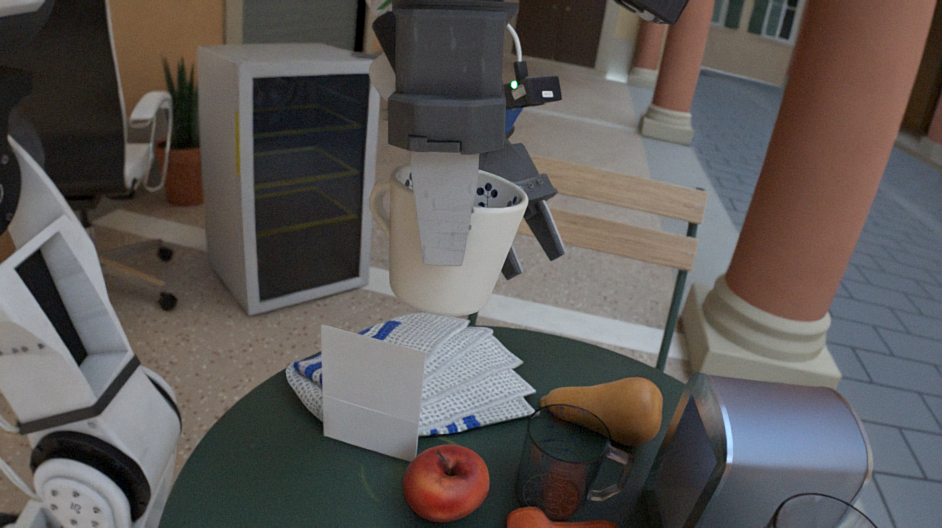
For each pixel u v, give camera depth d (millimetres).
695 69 5120
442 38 247
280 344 1783
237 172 1654
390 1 600
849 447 359
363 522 433
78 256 523
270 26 3617
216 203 1896
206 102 1781
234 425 503
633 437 523
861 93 1421
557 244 587
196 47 2796
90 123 1491
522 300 2249
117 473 525
